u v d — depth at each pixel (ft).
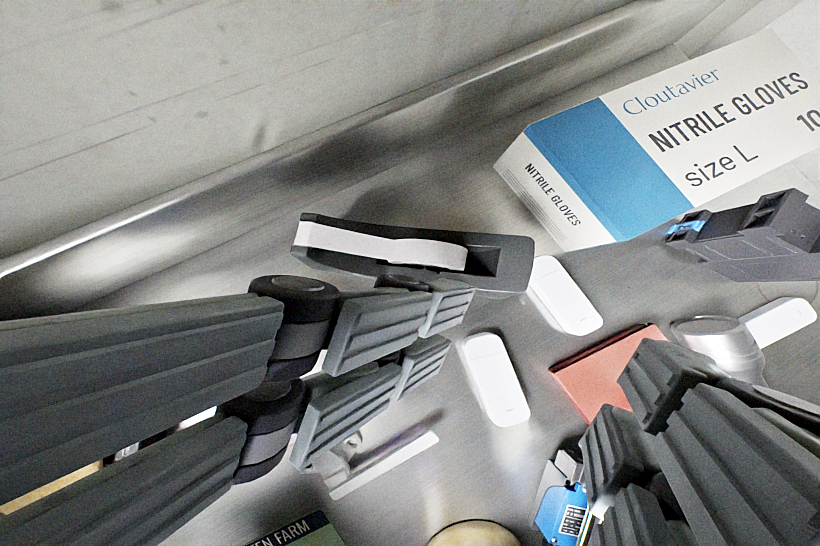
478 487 0.721
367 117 0.541
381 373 0.226
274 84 0.417
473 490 0.719
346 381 0.209
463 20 0.475
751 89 0.692
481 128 0.849
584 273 0.820
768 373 0.831
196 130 0.427
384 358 0.249
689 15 0.787
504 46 0.597
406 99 0.553
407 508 0.700
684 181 0.642
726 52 0.700
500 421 0.709
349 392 0.191
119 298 0.702
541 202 0.760
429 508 0.704
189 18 0.294
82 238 0.470
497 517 0.716
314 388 0.196
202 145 0.460
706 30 1.138
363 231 0.654
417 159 0.819
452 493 0.713
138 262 0.618
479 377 0.718
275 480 0.682
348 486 0.637
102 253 0.524
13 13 0.234
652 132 0.651
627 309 0.817
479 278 0.610
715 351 0.705
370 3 0.371
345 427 0.204
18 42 0.251
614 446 0.205
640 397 0.200
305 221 0.560
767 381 0.828
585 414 0.721
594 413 0.723
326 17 0.361
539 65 0.645
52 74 0.283
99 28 0.268
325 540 0.671
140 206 0.484
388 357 0.252
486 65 0.579
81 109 0.326
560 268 0.774
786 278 0.743
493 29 0.531
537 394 0.764
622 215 0.618
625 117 0.650
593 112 0.644
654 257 0.846
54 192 0.411
